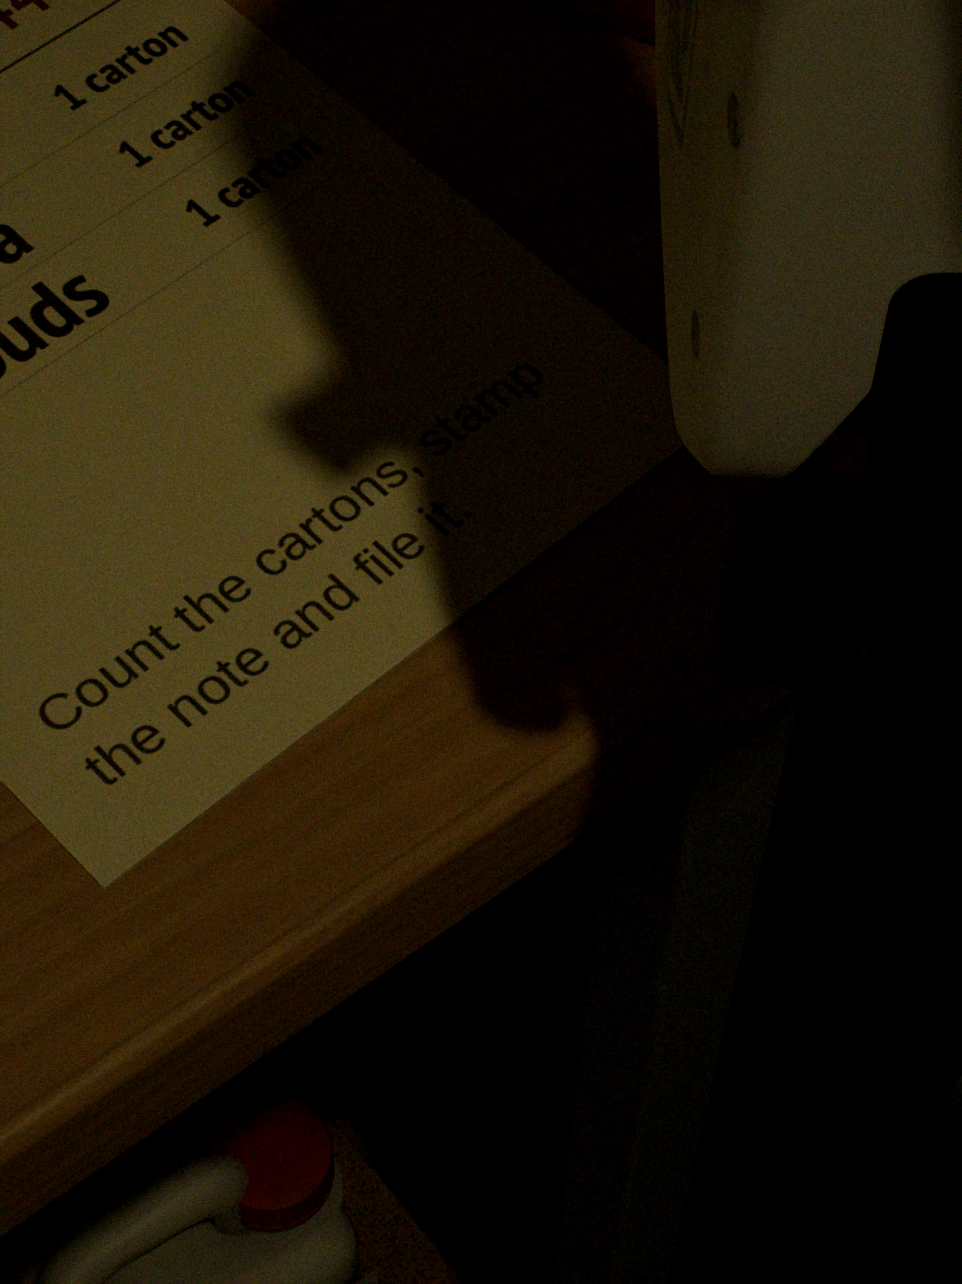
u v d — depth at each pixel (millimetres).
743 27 268
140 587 471
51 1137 422
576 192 526
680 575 476
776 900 817
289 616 469
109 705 458
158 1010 428
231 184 524
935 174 269
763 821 636
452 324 505
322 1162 977
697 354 306
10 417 492
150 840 444
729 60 275
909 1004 753
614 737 459
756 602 373
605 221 522
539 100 539
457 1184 1289
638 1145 770
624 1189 801
